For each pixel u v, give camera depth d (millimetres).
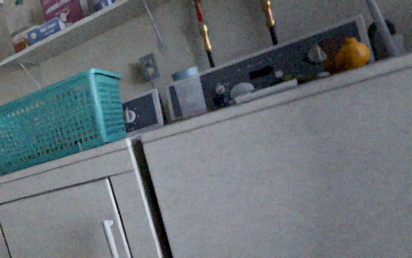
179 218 1151
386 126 866
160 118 1657
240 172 1037
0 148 1502
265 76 1437
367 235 934
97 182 1240
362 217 930
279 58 1413
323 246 985
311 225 987
